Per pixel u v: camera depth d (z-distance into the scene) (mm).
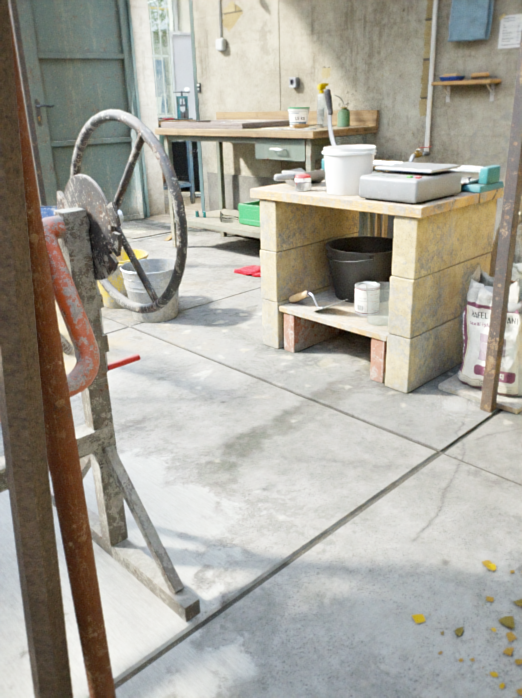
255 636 1285
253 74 4476
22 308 702
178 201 1165
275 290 2653
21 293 696
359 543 1543
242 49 4486
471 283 2209
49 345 781
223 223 4398
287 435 2048
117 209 1182
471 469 1830
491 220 2428
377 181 2141
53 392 803
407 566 1462
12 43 669
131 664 1230
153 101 5810
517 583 1401
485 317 2163
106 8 5256
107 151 5603
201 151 5113
